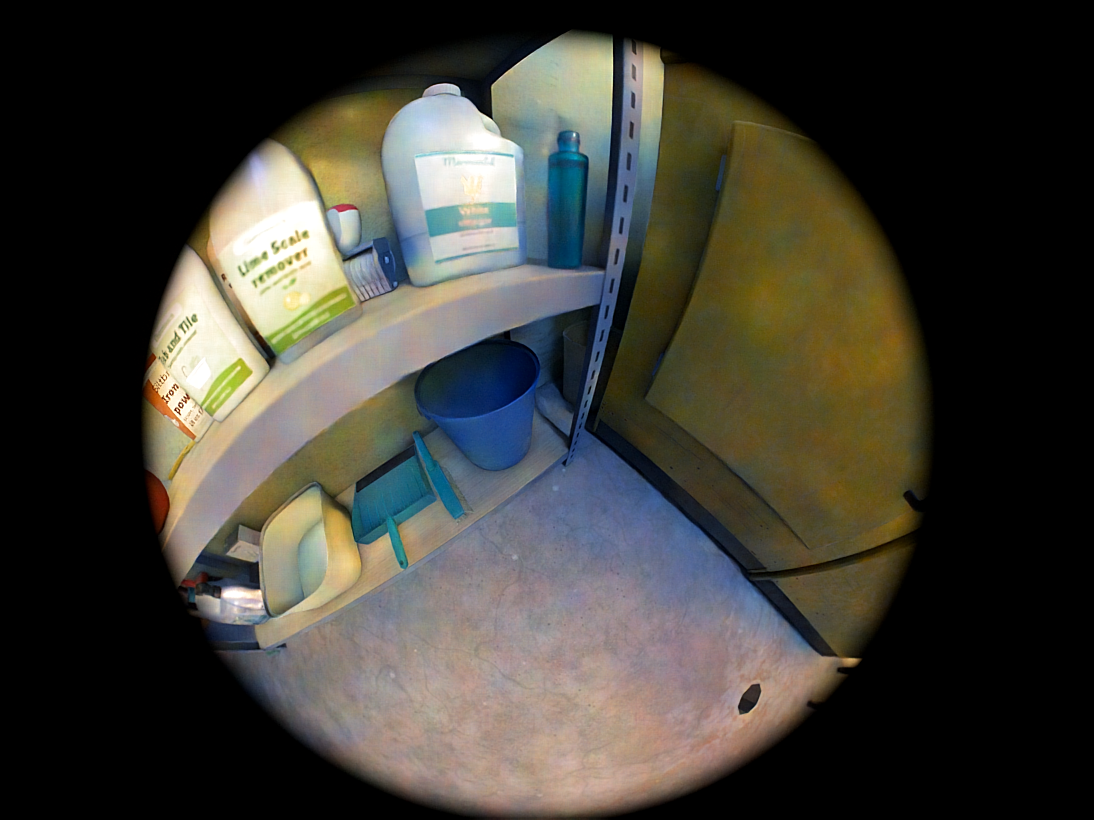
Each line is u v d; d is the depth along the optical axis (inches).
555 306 6.94
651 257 8.72
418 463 18.25
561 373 34.55
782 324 4.42
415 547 13.97
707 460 13.00
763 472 8.00
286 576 7.44
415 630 11.38
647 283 10.07
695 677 6.74
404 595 13.55
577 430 17.74
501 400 21.90
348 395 3.87
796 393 5.00
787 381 5.26
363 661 7.42
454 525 15.56
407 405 18.34
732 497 11.88
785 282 3.35
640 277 10.16
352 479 17.49
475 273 6.80
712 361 8.57
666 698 6.02
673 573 14.81
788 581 6.79
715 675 6.05
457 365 16.99
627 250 23.36
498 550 17.53
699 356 9.11
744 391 7.64
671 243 7.23
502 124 4.74
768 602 9.17
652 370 13.73
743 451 8.96
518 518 19.70
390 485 17.46
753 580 11.05
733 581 12.52
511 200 4.94
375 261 5.57
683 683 6.69
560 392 31.81
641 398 16.09
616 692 7.68
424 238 4.65
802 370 4.36
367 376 4.03
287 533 10.22
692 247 6.52
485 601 14.22
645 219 20.14
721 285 5.98
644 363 14.00
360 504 15.74
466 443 13.81
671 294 9.31
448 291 5.05
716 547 15.58
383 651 8.98
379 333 3.65
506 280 5.46
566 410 29.30
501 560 16.89
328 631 8.17
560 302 6.95
